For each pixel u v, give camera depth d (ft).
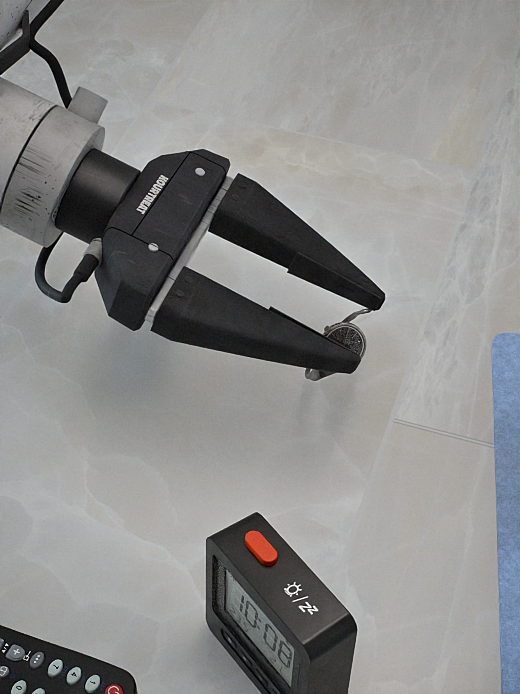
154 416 2.572
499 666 2.206
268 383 2.643
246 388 2.631
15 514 2.397
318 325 2.763
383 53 3.488
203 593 2.290
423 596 2.299
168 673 2.178
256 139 3.207
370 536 2.386
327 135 3.227
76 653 2.116
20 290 2.810
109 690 2.067
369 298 2.514
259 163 3.141
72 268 2.863
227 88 3.354
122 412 2.577
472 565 2.348
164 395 2.612
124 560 2.334
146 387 2.625
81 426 2.549
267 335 2.333
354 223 2.997
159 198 2.413
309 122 3.262
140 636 2.226
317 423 2.572
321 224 2.991
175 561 2.335
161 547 2.356
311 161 3.152
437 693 2.167
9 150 2.333
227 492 2.447
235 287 2.836
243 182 2.555
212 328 2.305
